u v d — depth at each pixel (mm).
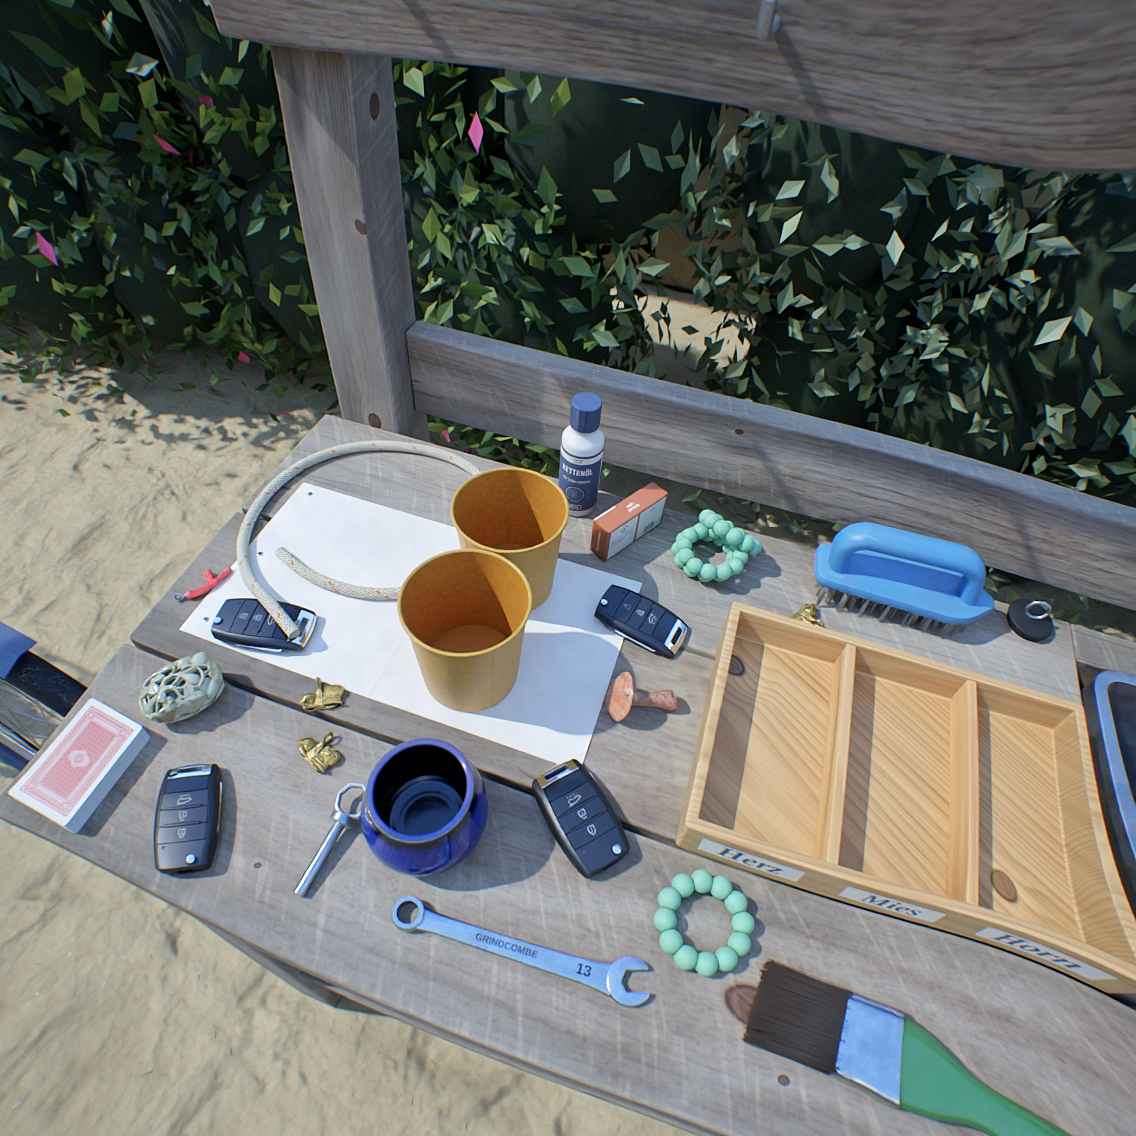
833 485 676
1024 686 592
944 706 569
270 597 579
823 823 485
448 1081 1060
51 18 1341
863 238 1202
